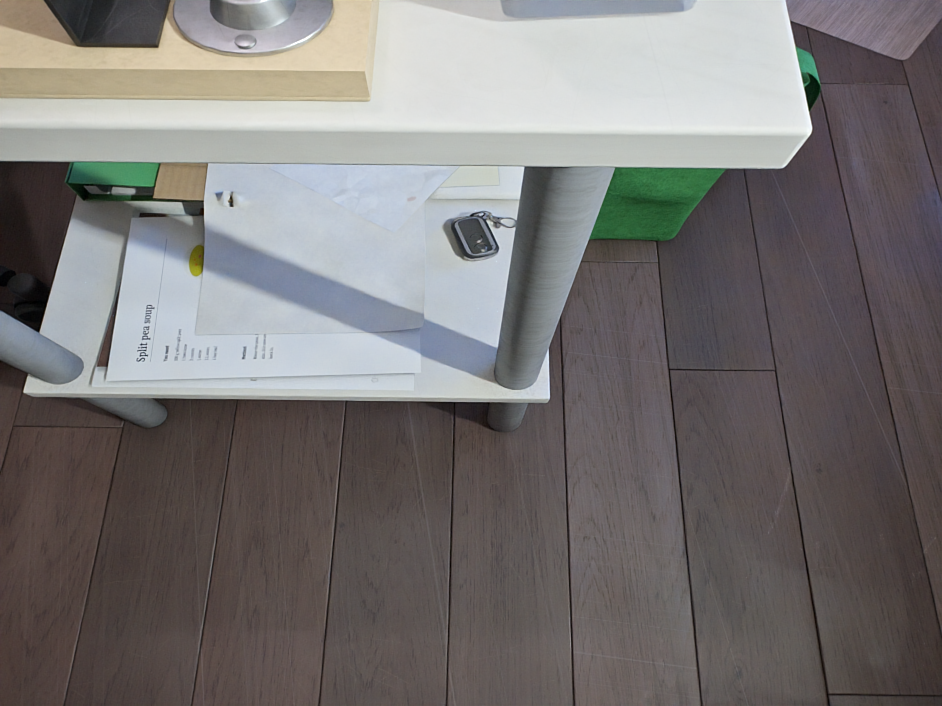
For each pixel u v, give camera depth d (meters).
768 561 0.850
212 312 0.728
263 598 0.834
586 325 0.969
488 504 0.876
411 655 0.810
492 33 0.255
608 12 0.258
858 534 0.862
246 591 0.837
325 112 0.241
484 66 0.249
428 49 0.252
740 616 0.826
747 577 0.843
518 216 0.398
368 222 0.767
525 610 0.828
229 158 0.257
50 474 0.891
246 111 0.241
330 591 0.837
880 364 0.947
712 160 0.255
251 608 0.829
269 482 0.886
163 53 0.230
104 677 0.801
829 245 1.018
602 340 0.961
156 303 0.732
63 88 0.237
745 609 0.829
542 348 0.587
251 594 0.835
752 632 0.820
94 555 0.853
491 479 0.888
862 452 0.901
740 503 0.877
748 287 0.991
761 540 0.860
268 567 0.847
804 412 0.921
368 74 0.235
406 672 0.803
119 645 0.814
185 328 0.722
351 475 0.890
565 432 0.911
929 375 0.941
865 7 1.192
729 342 0.959
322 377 0.704
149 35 0.230
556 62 0.249
